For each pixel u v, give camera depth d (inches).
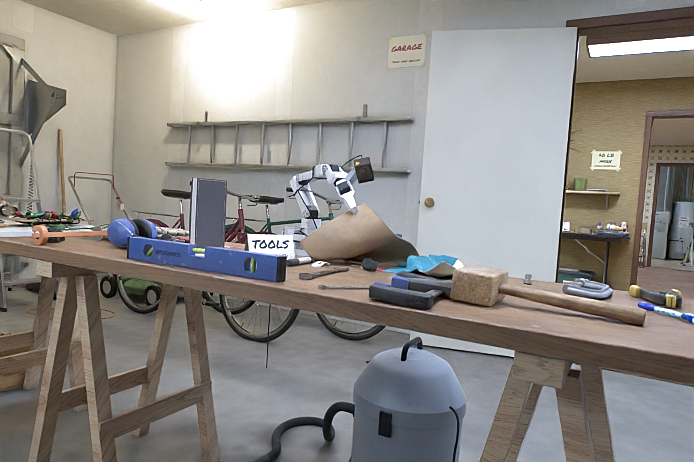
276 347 121.35
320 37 154.87
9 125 169.01
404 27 141.37
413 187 140.91
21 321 129.88
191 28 181.26
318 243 52.68
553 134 119.94
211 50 176.78
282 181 162.84
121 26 189.49
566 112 119.01
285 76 161.49
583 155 227.31
